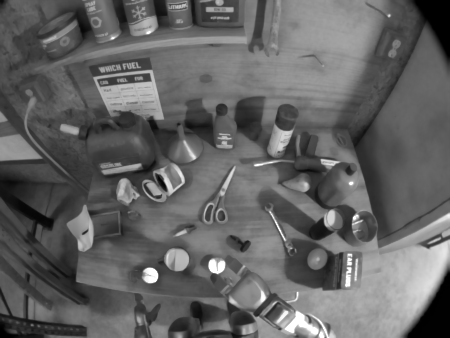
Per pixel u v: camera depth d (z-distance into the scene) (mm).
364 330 1041
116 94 708
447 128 379
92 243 591
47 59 440
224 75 654
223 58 601
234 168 765
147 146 702
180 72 644
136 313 620
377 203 778
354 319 1106
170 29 435
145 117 813
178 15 399
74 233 667
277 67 618
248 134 838
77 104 775
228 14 394
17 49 506
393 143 671
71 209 1639
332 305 1193
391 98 653
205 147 818
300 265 598
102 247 650
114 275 605
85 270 609
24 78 620
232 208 702
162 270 614
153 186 698
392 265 1254
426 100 460
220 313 1247
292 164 768
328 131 833
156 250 645
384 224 713
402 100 588
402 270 1212
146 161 731
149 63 610
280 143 711
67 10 421
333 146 797
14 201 1224
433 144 450
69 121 856
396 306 1072
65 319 1182
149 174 774
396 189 653
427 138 477
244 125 852
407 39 423
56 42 392
